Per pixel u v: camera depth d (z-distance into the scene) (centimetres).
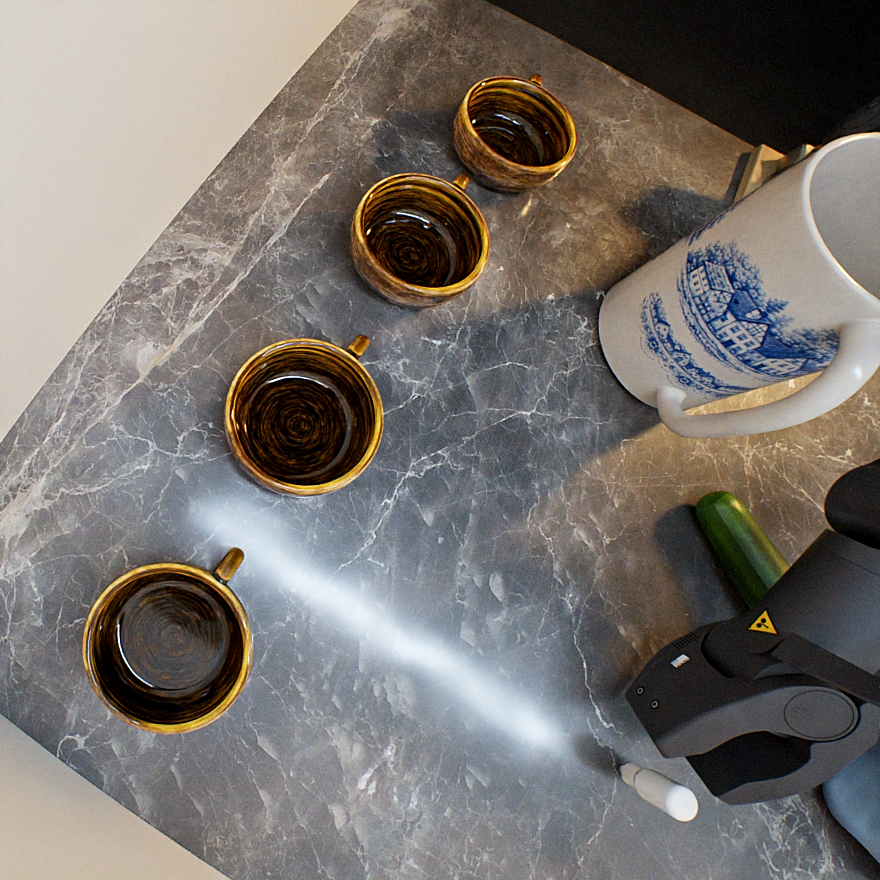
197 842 39.7
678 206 54.2
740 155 56.1
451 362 49.8
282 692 42.8
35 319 41.8
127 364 50.3
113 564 45.7
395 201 51.8
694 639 37.9
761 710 31.2
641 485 46.4
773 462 46.6
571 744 40.8
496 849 38.8
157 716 39.4
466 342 50.3
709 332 37.1
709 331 37.0
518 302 51.3
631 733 40.8
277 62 52.7
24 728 42.2
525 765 40.5
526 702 41.9
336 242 53.2
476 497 46.6
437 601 44.4
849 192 34.4
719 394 41.2
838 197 35.0
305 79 58.8
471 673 42.7
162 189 48.0
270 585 45.1
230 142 55.0
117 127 36.1
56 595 45.1
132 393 49.6
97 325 51.3
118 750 41.7
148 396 49.5
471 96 51.1
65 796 36.9
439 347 50.2
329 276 52.2
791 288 30.5
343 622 44.2
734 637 35.1
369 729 41.8
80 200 37.7
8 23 23.0
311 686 42.9
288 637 44.0
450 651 43.3
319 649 43.6
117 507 47.0
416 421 48.5
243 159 55.9
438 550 45.5
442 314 51.1
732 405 48.2
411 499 46.7
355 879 38.6
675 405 42.4
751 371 36.5
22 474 47.8
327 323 51.0
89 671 38.1
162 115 40.2
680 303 38.9
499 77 51.7
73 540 46.3
